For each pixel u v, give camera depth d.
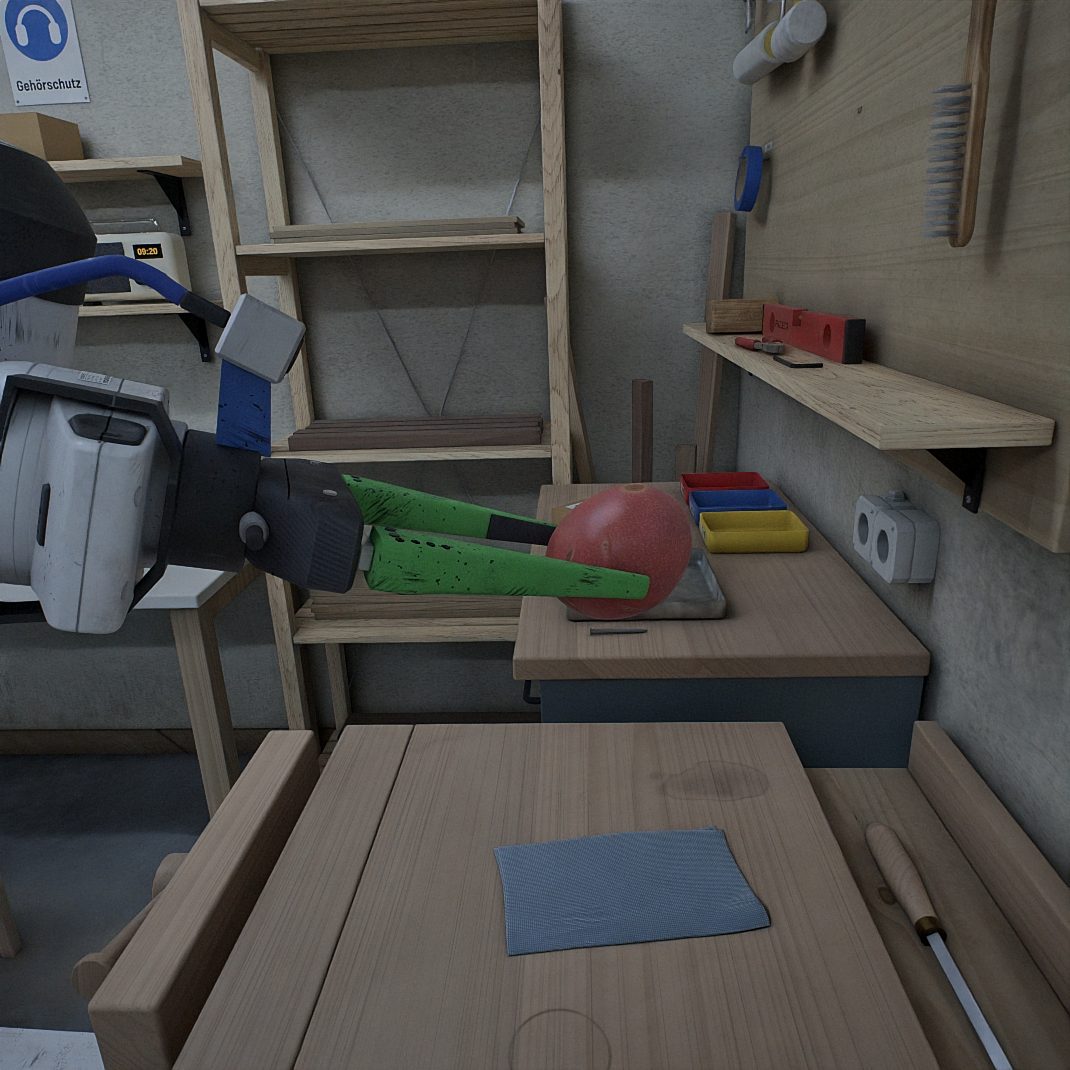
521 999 0.556
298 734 0.890
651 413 1.760
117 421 0.280
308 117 1.846
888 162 0.915
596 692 0.937
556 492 1.591
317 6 1.489
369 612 1.941
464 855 0.695
